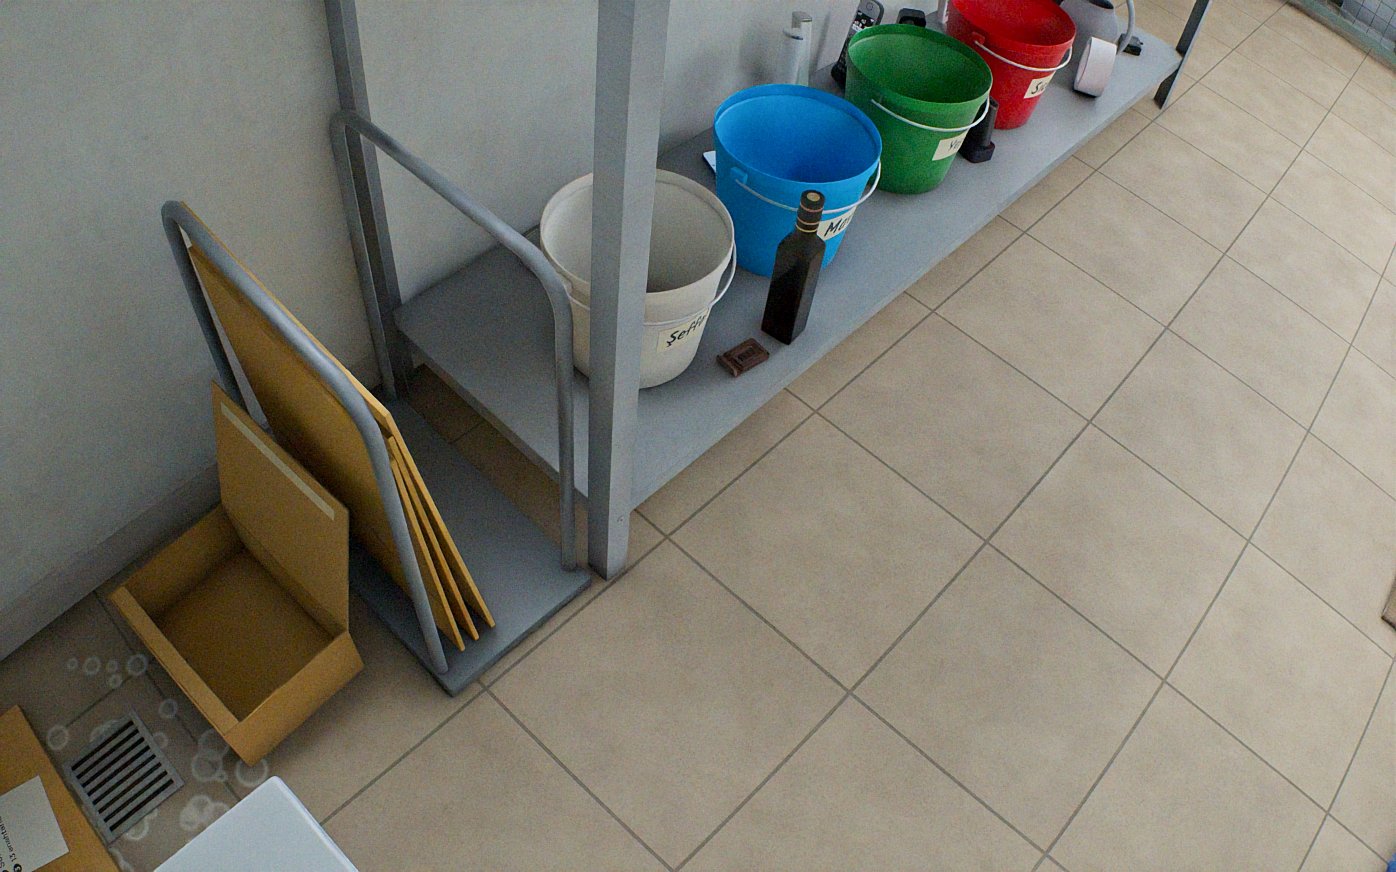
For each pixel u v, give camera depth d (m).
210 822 0.987
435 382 1.383
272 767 1.036
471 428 1.342
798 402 1.422
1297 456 1.459
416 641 1.129
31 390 0.908
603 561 1.191
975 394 1.464
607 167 0.736
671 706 1.134
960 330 1.541
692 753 1.102
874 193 1.503
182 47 0.821
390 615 1.145
